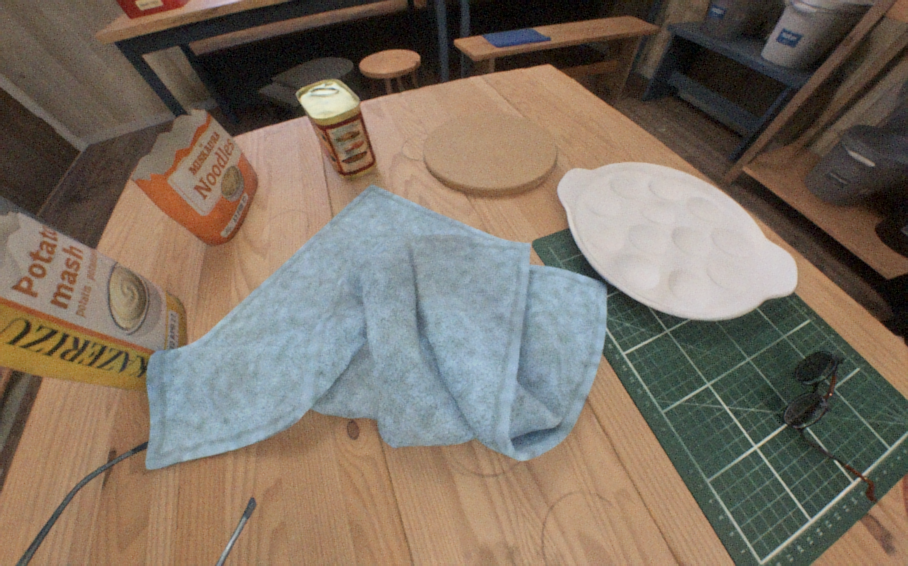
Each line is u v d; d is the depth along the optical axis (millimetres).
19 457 186
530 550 158
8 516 166
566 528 163
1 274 126
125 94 1819
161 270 283
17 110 1517
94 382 170
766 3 1320
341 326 209
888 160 922
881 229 1023
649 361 213
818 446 160
